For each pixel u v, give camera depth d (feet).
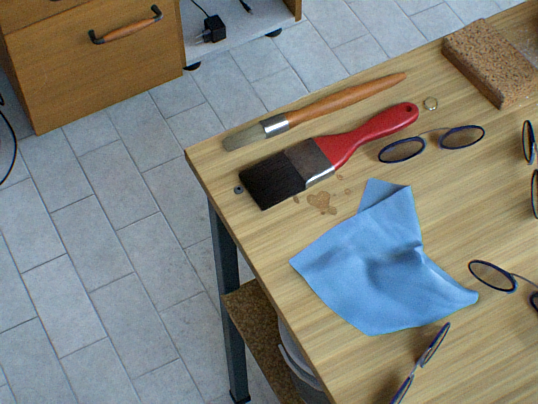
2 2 5.556
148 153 6.750
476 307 3.369
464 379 3.228
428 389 3.212
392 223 3.527
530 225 3.540
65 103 6.474
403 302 3.364
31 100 6.292
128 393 5.817
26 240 6.394
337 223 3.558
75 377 5.876
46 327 6.056
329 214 3.579
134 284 6.210
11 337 6.022
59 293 6.183
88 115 6.935
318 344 3.306
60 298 6.164
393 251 3.472
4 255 6.336
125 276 6.242
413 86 3.890
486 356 3.270
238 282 4.553
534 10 4.102
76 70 6.287
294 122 3.742
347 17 7.391
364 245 3.490
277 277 3.445
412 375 3.117
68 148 6.785
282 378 4.358
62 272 6.263
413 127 3.783
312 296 3.403
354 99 3.802
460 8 7.426
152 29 6.344
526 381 3.219
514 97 3.788
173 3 6.257
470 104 3.838
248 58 7.190
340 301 3.384
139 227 6.435
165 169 6.677
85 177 6.653
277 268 3.464
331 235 3.522
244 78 7.090
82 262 6.301
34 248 6.361
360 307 3.370
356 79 3.913
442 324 3.337
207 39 6.898
